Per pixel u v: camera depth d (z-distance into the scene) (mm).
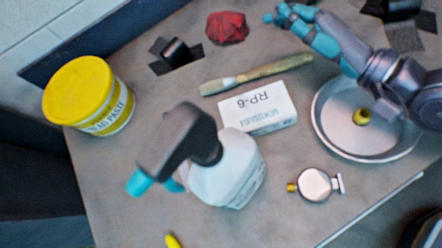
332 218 362
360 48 322
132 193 172
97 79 457
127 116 513
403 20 458
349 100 420
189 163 451
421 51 429
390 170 368
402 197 1106
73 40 541
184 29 592
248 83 489
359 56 321
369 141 386
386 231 1070
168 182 199
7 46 529
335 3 515
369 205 357
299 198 383
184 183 431
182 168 443
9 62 554
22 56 559
